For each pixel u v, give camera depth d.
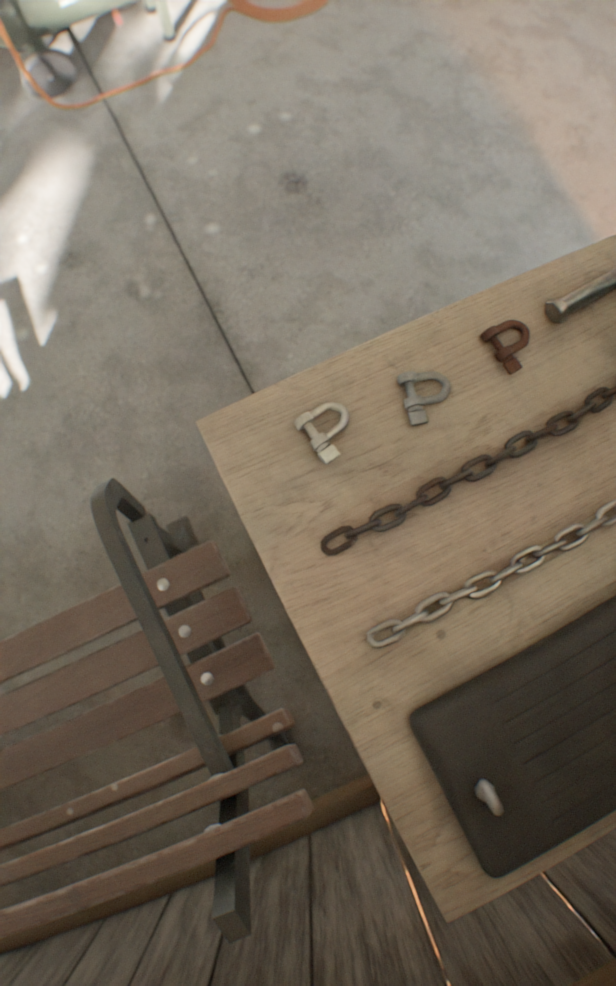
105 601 0.908
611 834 0.605
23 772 0.858
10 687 1.297
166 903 0.997
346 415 0.548
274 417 0.557
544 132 1.566
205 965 0.719
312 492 0.543
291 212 1.517
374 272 1.479
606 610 0.489
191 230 1.512
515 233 1.498
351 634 0.518
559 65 1.621
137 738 1.274
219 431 0.555
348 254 1.490
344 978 0.575
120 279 1.488
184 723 1.279
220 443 0.553
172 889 1.036
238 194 1.531
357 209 1.516
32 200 1.546
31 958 0.938
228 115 1.587
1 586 1.343
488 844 0.451
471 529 0.534
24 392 1.434
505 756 0.465
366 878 0.791
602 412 0.553
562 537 0.531
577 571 0.524
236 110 1.591
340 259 1.487
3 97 1.631
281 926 0.752
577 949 0.457
